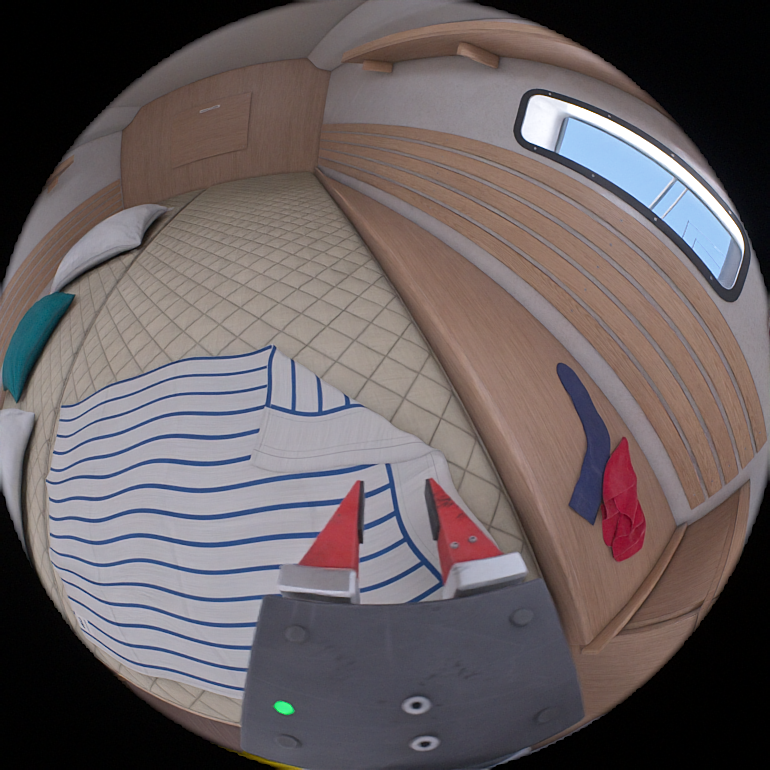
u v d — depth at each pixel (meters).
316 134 1.000
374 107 0.620
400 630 0.052
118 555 0.145
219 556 0.192
